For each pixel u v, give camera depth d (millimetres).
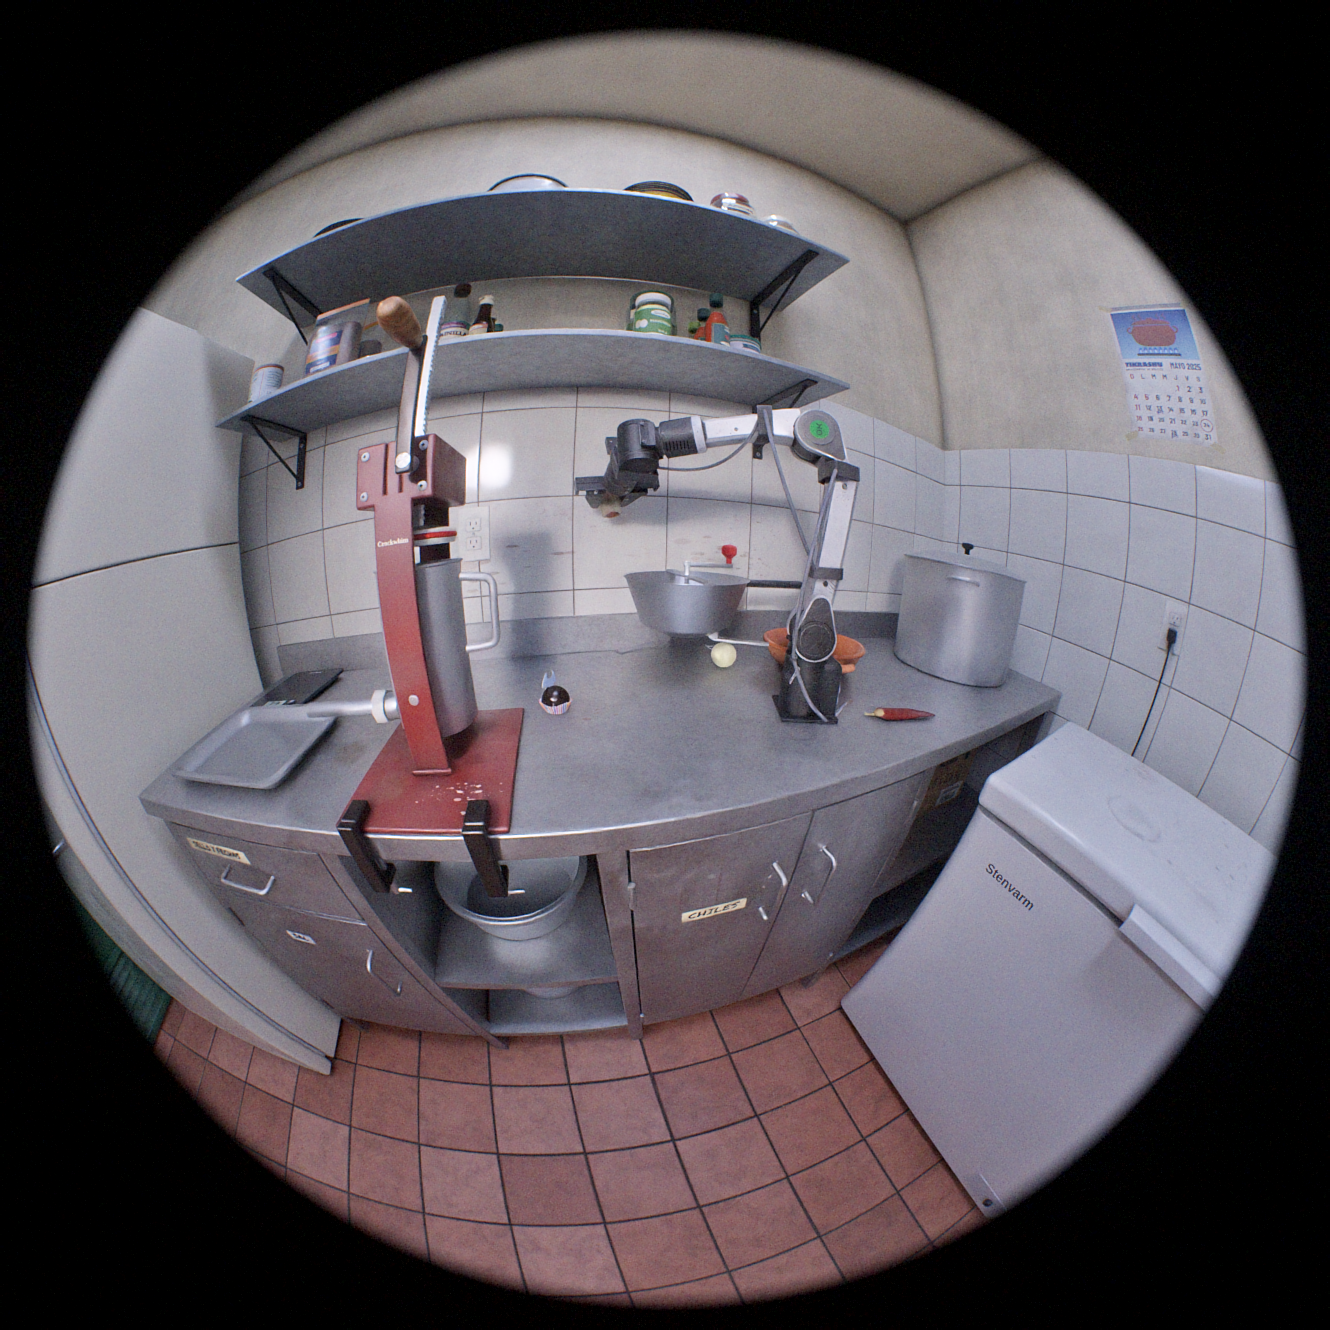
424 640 340
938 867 977
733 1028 682
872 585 998
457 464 345
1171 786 226
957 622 659
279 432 396
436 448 270
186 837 196
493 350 418
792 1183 212
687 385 643
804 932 582
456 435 608
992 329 520
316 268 186
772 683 679
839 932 648
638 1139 366
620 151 320
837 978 792
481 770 387
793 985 797
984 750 915
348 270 245
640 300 442
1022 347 460
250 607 544
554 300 540
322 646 638
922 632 743
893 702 600
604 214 318
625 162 350
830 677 524
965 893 422
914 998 455
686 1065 579
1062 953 206
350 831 244
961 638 660
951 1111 212
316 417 422
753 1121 403
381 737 438
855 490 432
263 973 277
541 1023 571
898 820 527
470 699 409
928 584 707
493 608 392
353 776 346
